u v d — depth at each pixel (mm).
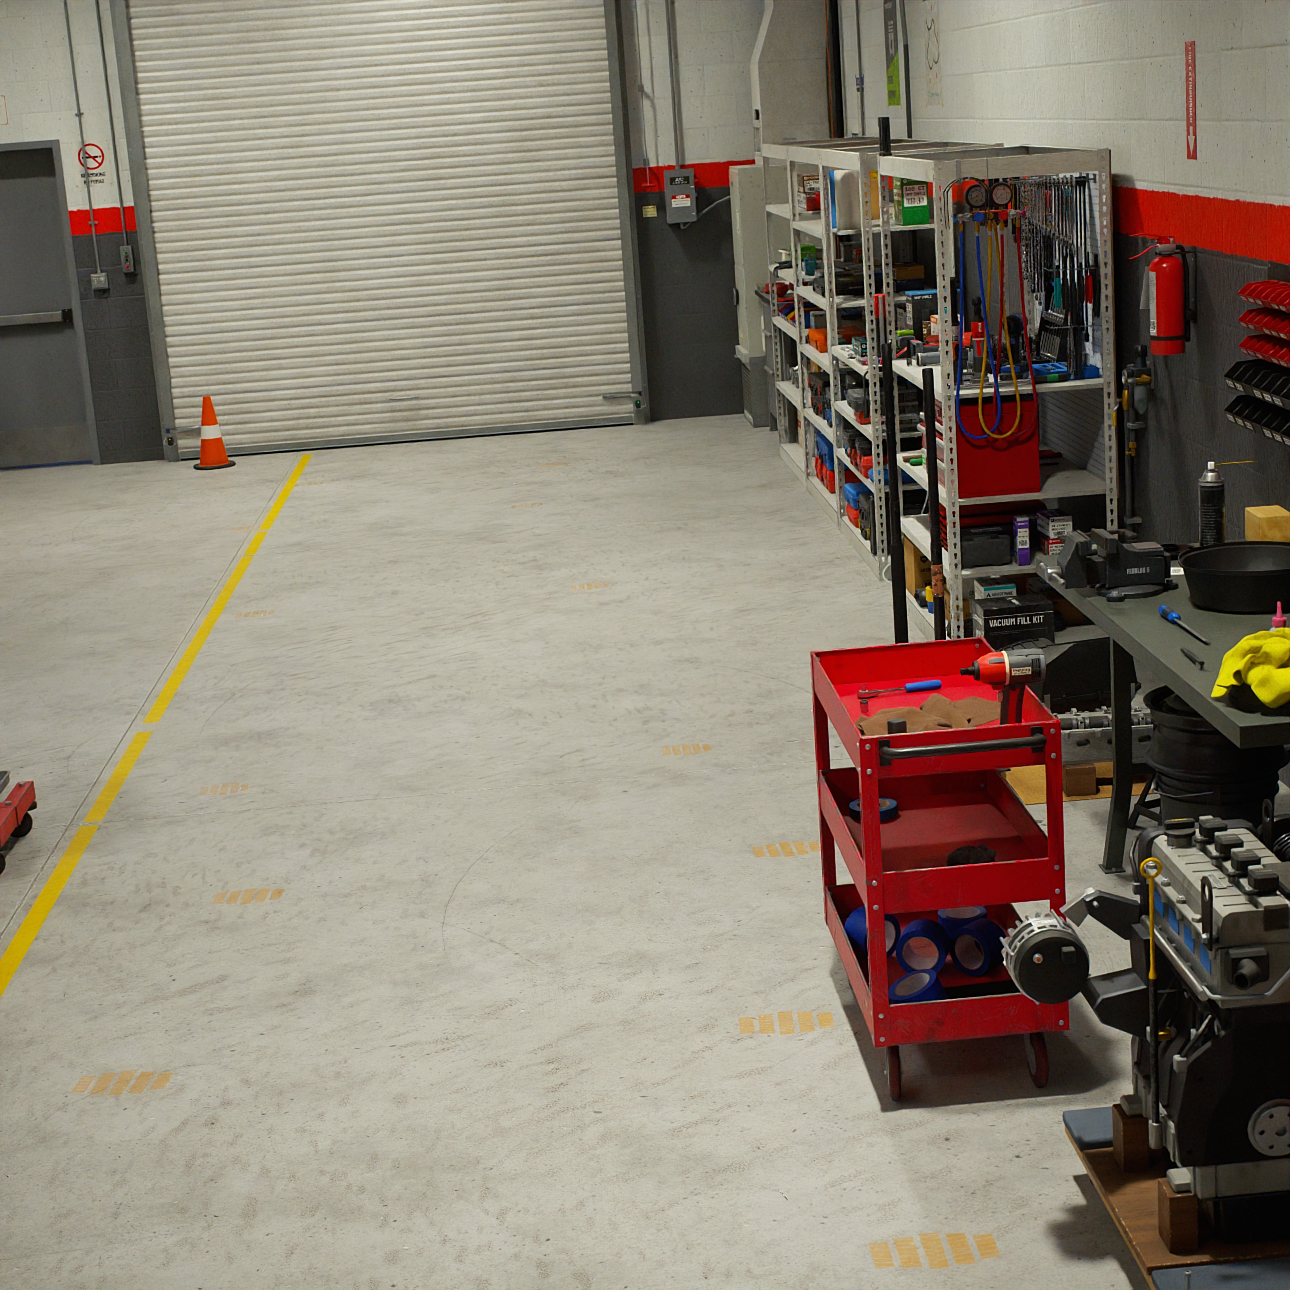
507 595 10072
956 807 5237
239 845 6802
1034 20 8968
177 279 14812
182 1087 5093
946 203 7765
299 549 11548
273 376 14987
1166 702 5716
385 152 14730
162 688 8825
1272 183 6318
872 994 4639
